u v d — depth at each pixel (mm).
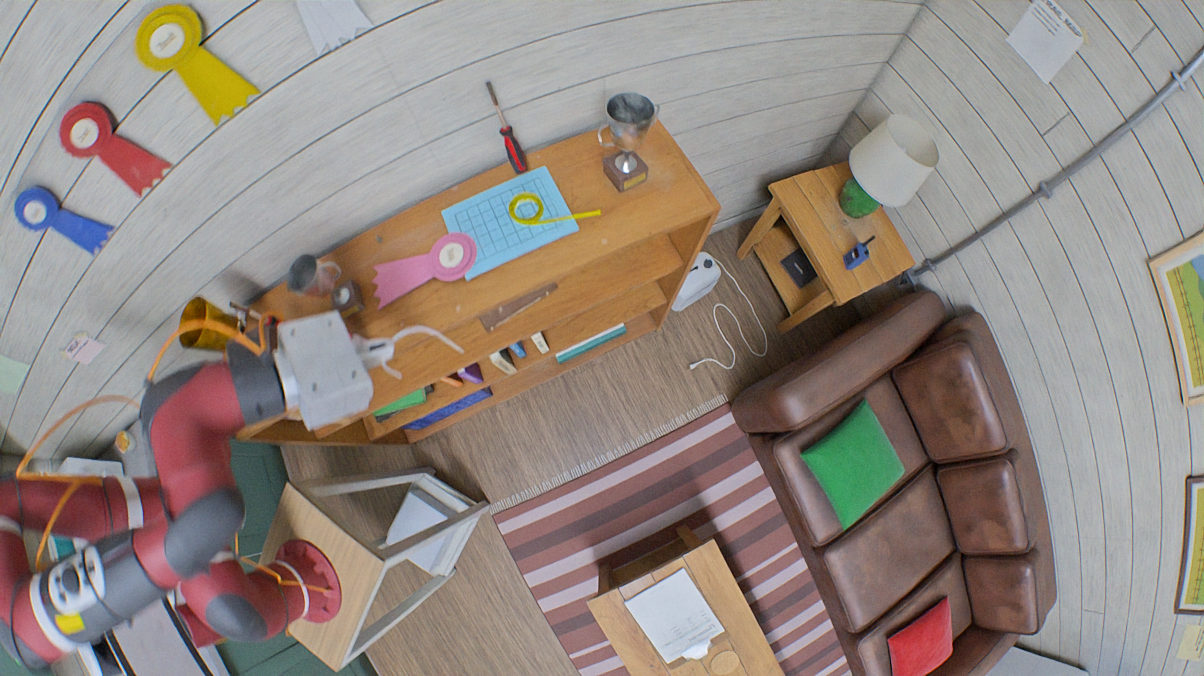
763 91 970
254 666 743
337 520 742
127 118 242
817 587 1382
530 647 1433
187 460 239
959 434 1032
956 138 897
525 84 666
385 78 508
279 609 492
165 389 255
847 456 1147
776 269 1665
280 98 422
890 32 830
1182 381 293
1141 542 396
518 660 1415
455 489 1600
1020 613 776
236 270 656
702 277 1594
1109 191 448
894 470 1141
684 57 754
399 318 738
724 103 967
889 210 1342
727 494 1599
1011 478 876
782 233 1708
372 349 493
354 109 527
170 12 178
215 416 294
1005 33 527
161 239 451
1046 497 896
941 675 921
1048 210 680
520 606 1482
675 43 704
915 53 859
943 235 1135
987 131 773
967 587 1075
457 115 661
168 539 191
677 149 834
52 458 479
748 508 1583
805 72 939
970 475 1027
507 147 741
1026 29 455
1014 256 867
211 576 363
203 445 263
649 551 1542
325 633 647
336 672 1083
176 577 193
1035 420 930
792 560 1522
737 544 1546
